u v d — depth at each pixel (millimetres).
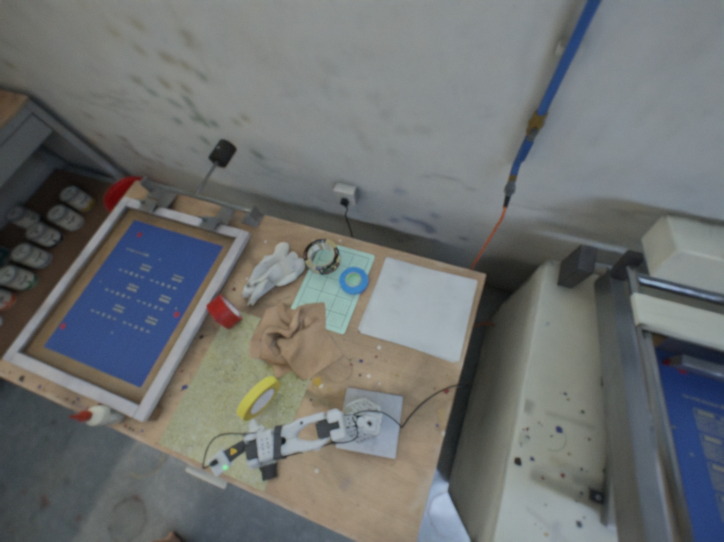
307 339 980
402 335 971
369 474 843
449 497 1324
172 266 1091
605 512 735
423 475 833
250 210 1117
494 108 830
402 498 818
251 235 1108
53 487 1618
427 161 1088
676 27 572
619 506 568
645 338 652
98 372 971
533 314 969
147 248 1127
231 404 938
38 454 1683
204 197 1166
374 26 743
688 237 697
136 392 939
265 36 859
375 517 807
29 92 1558
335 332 994
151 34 981
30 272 1882
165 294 1053
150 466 1618
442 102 864
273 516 1495
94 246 1120
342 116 1029
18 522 1571
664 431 537
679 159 791
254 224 1163
